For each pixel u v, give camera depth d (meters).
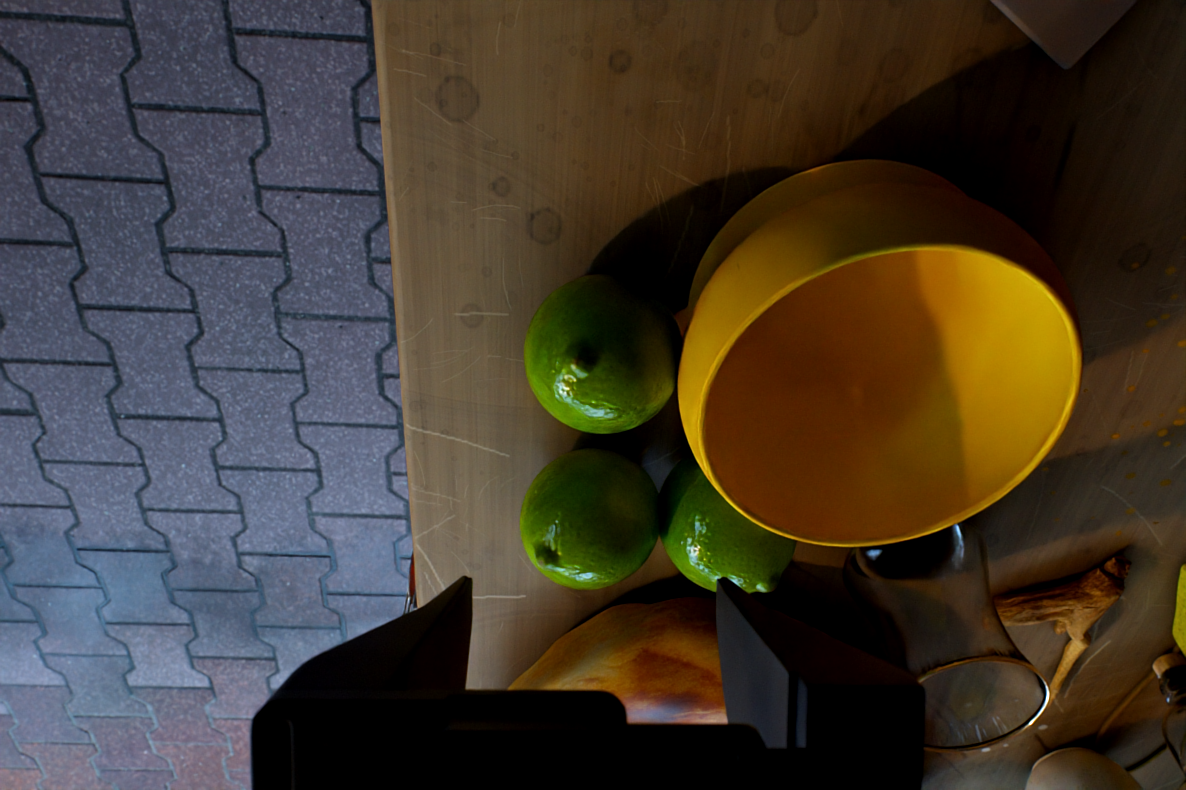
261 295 1.341
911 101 0.298
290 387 1.442
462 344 0.349
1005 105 0.300
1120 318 0.351
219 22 1.112
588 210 0.317
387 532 1.640
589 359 0.289
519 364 0.355
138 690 1.893
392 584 1.724
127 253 1.293
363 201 1.257
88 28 1.113
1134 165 0.314
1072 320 0.274
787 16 0.281
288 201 1.254
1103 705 0.506
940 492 0.340
